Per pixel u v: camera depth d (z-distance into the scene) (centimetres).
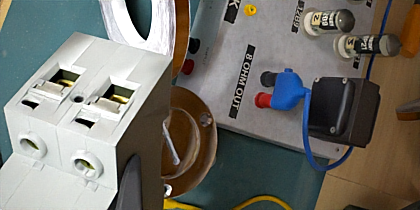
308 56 46.3
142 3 43.5
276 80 41.9
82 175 13.5
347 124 42.7
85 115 13.4
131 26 39.0
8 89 38.2
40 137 13.4
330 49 47.7
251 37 43.0
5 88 38.0
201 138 38.1
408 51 59.2
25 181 13.6
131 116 13.5
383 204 61.9
